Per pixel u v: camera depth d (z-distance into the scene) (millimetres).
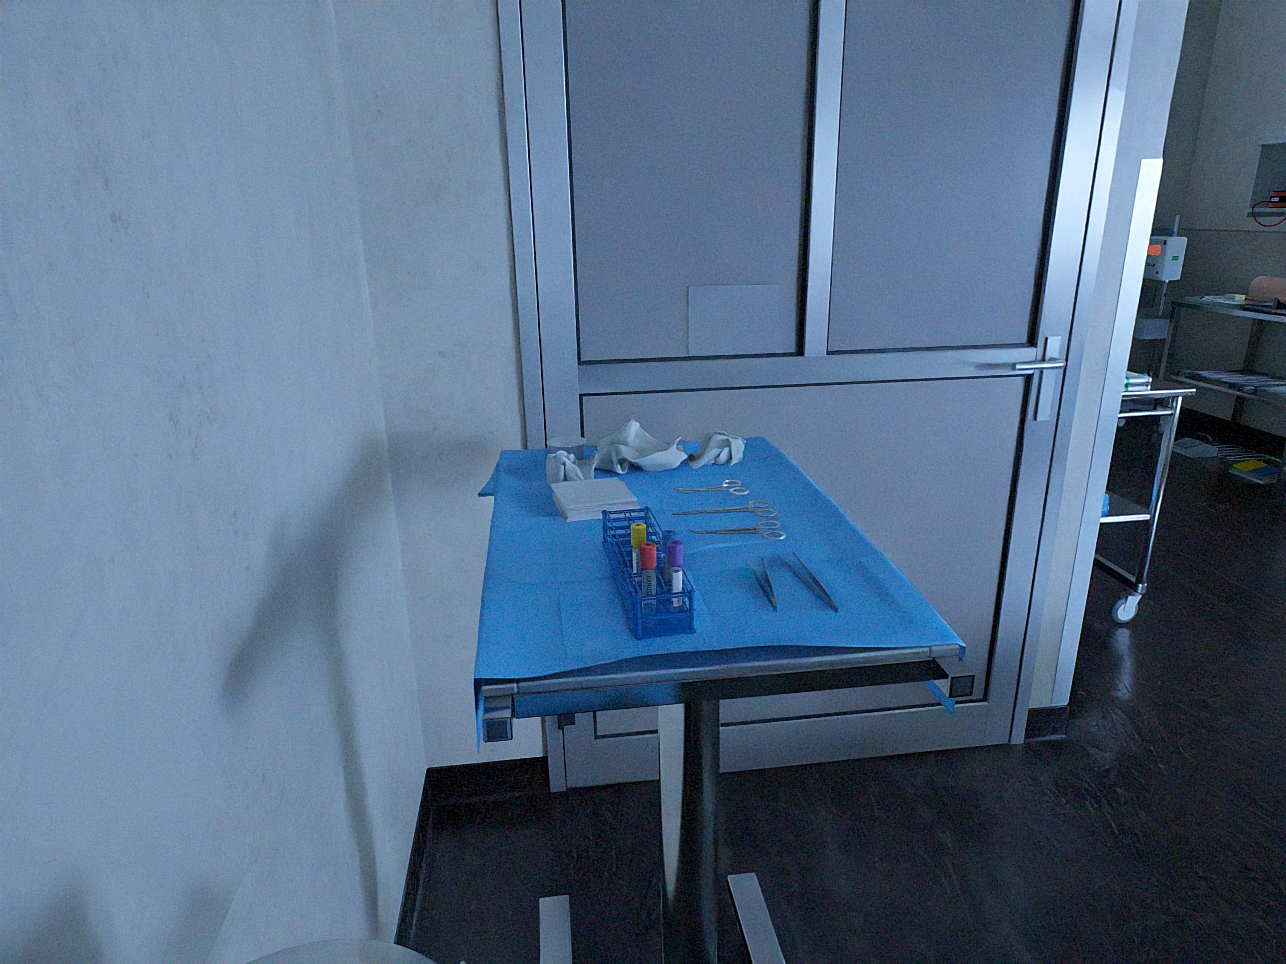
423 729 1991
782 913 1718
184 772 737
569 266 1682
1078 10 1671
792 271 1768
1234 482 4273
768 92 1646
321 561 1213
